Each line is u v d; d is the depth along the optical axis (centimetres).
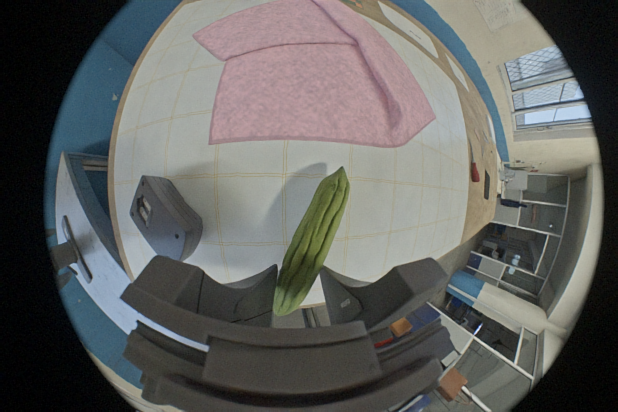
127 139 5.2
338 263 15.3
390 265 18.2
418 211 18.7
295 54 10.4
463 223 27.4
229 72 8.8
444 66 20.7
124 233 6.1
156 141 7.4
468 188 26.6
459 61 27.4
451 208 23.0
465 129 24.3
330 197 10.6
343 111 13.1
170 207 6.6
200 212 10.3
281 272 10.6
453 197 22.9
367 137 14.3
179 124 8.2
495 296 103.3
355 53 12.4
